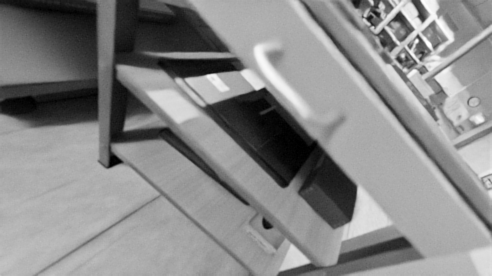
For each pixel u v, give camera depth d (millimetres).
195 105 254
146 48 446
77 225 289
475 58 2659
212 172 384
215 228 345
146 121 440
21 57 285
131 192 353
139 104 450
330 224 302
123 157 313
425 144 130
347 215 282
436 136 126
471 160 3058
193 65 279
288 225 251
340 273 248
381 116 120
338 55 115
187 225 385
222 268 386
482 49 2591
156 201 372
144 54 243
